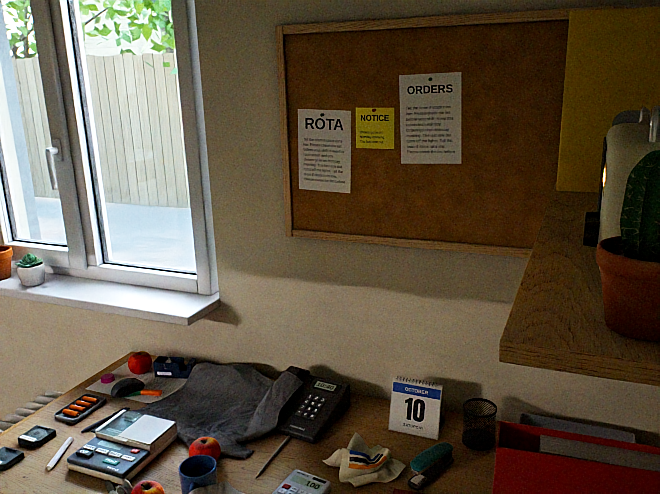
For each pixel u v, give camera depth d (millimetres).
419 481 1364
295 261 1717
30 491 1381
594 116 1094
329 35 1487
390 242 1562
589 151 1113
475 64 1373
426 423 1537
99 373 1915
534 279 687
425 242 1525
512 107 1367
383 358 1690
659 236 507
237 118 1666
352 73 1490
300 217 1654
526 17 1300
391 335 1661
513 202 1422
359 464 1363
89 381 1867
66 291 1946
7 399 2409
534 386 1540
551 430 1001
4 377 2379
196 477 1264
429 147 1463
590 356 512
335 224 1619
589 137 1106
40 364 2273
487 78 1371
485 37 1350
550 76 1320
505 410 1589
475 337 1567
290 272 1733
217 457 1438
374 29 1434
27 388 2341
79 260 2021
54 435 1585
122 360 1997
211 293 1871
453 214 1486
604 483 925
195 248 1847
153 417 1567
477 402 1532
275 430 1573
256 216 1727
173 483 1394
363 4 1451
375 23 1428
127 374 1903
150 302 1833
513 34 1326
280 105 1579
